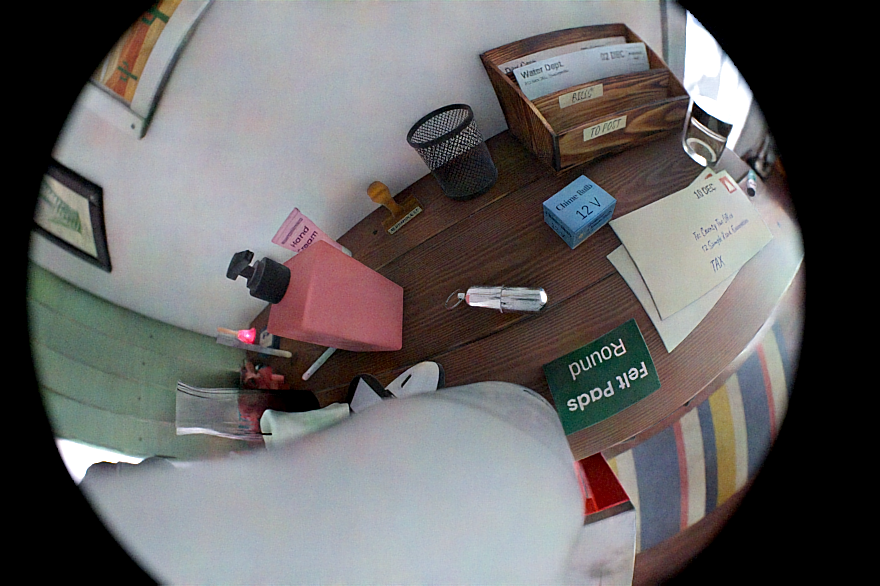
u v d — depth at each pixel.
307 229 0.281
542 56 0.134
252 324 0.560
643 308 0.117
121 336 0.251
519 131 0.214
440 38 0.140
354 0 0.082
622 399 0.096
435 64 0.172
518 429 0.051
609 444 0.098
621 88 0.103
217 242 0.304
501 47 0.134
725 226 0.060
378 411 0.054
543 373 0.152
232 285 0.416
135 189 0.130
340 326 0.166
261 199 0.275
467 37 0.139
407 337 0.238
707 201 0.076
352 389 0.147
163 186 0.164
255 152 0.209
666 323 0.099
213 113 0.134
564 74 0.128
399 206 0.282
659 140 0.119
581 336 0.144
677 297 0.095
